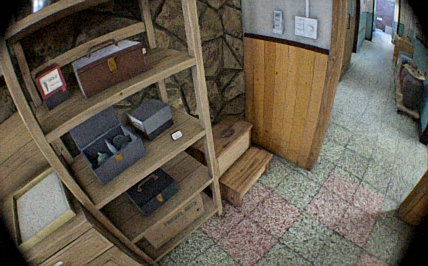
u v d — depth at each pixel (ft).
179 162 4.081
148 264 3.242
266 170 5.347
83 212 1.760
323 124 4.336
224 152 4.322
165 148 2.772
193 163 4.029
